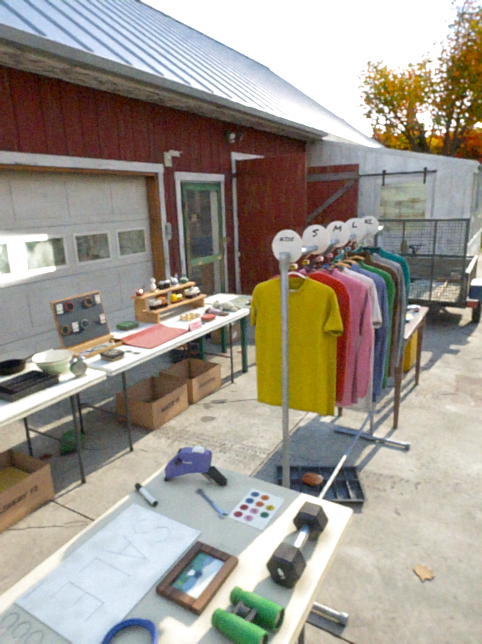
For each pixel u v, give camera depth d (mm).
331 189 8879
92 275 5046
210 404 4016
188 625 1118
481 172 7925
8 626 1132
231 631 1059
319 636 1848
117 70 4215
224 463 3099
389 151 8570
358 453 3162
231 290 7382
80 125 4511
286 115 7830
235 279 7457
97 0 6908
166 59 5945
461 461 3024
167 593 1187
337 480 2814
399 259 2642
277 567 1208
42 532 2499
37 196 4354
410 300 5912
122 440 3451
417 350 4186
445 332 5875
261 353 1881
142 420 3619
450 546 2296
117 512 1540
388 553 2265
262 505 1546
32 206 4319
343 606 1980
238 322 6725
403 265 2644
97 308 3546
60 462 3182
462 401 3901
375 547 2307
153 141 5439
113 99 4841
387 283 2265
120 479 2959
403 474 2905
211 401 4076
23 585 1254
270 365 1864
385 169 8660
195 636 1089
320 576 1256
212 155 6531
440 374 4505
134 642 1079
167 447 3329
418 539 2351
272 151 8126
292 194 6581
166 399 3673
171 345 3406
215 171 6636
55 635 1104
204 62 7797
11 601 1204
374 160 8727
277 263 7002
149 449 3310
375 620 1909
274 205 6799
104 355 3055
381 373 2238
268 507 1535
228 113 6154
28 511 2644
